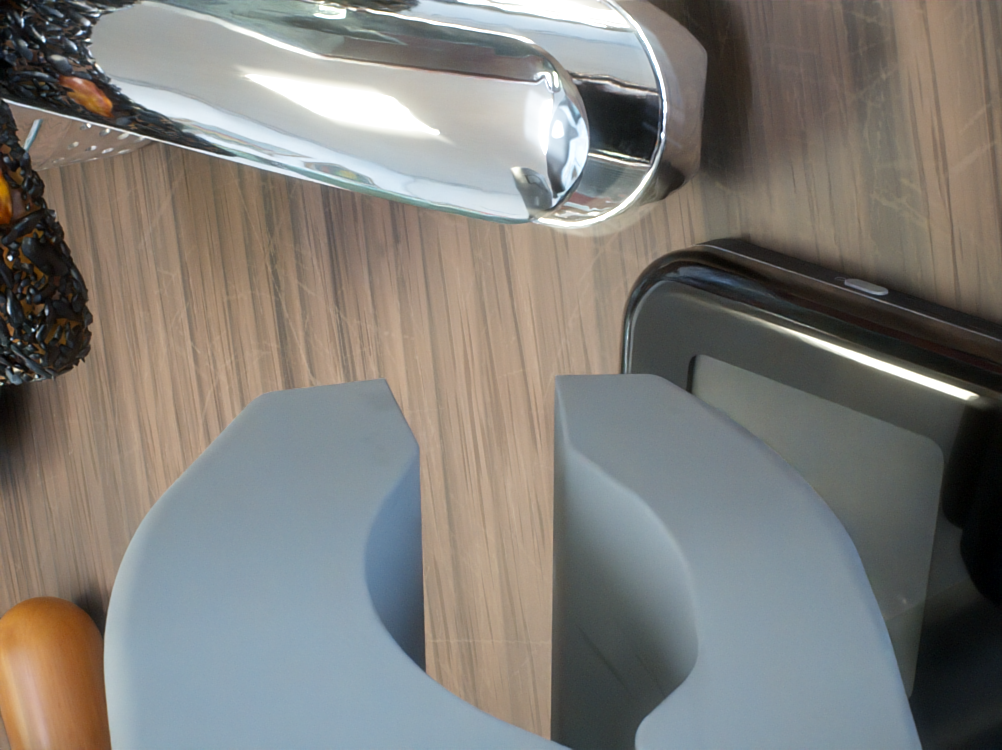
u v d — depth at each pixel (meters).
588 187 0.308
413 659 0.223
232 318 0.412
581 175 0.278
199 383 0.425
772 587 0.187
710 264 0.302
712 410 0.227
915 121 0.285
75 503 0.473
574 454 0.215
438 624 0.385
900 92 0.285
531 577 0.363
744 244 0.309
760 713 0.171
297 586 0.187
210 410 0.424
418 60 0.283
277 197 0.393
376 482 0.207
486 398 0.362
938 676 0.283
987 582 0.273
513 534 0.364
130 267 0.435
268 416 0.228
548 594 0.361
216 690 0.174
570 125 0.275
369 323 0.381
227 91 0.302
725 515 0.199
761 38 0.301
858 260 0.297
